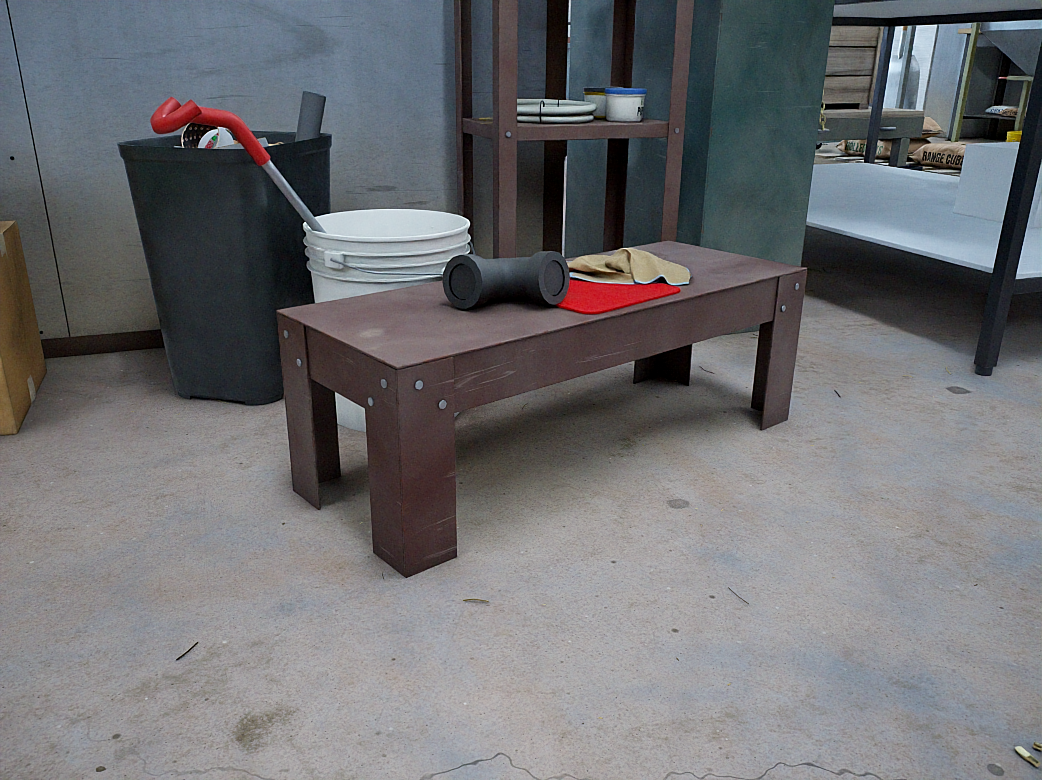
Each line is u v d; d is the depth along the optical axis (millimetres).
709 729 915
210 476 1454
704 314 1443
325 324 1234
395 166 2145
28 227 1908
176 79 1915
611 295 1383
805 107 2088
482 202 2255
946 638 1064
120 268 2001
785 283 1565
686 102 2095
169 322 1711
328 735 902
